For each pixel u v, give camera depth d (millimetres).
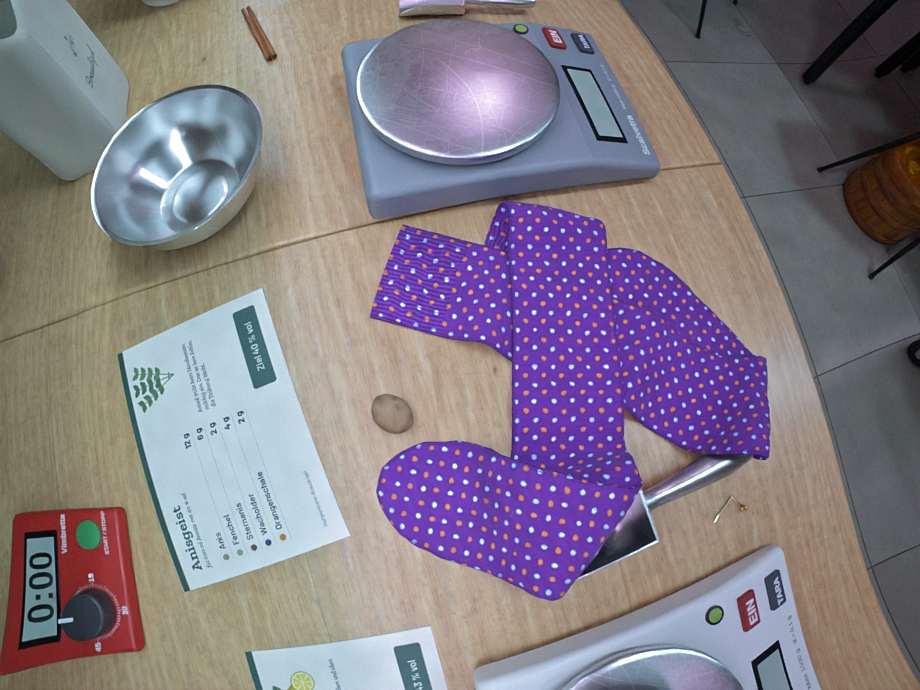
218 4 347
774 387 275
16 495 238
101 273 278
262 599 234
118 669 217
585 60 304
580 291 278
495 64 272
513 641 234
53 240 283
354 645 230
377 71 267
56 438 249
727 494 257
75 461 246
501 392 268
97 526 224
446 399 266
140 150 273
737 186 1375
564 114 279
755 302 289
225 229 287
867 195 1293
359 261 284
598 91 294
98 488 243
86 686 213
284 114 312
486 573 244
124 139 258
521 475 231
